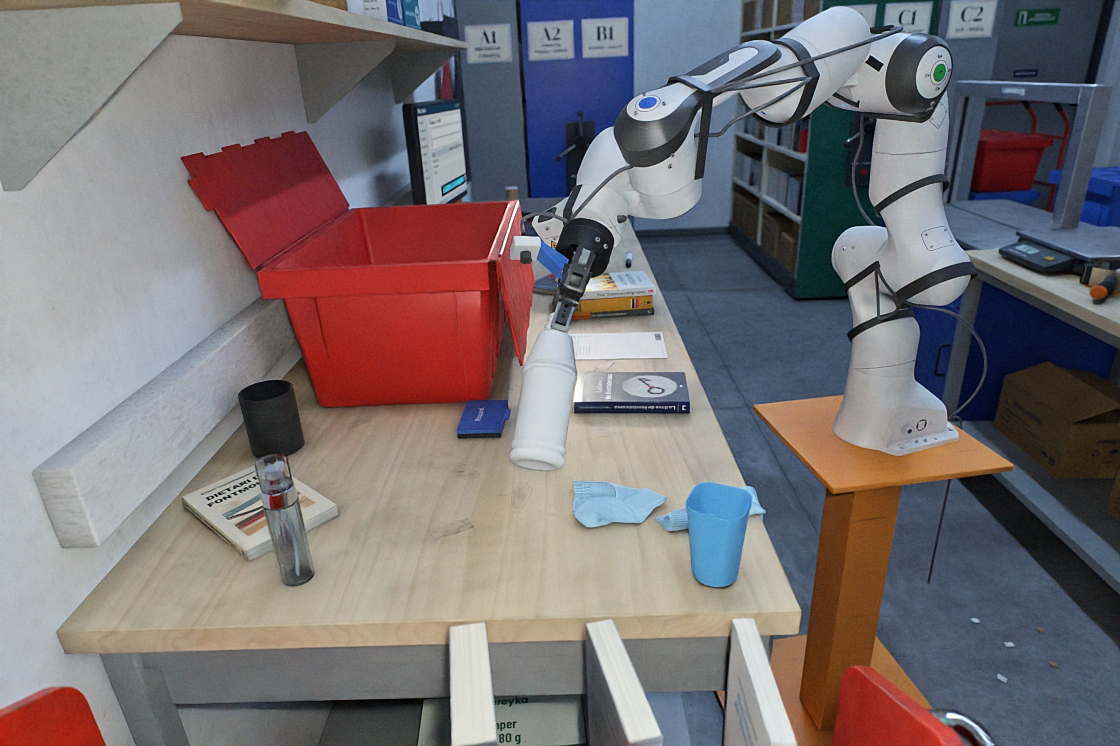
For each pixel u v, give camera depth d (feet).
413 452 3.596
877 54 3.383
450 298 3.789
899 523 7.748
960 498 8.124
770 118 3.372
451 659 1.949
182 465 3.405
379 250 5.386
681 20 18.673
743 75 3.046
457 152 8.038
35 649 2.447
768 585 2.569
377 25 4.115
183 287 3.473
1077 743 5.223
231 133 4.036
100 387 2.835
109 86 2.246
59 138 2.311
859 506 4.565
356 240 5.162
